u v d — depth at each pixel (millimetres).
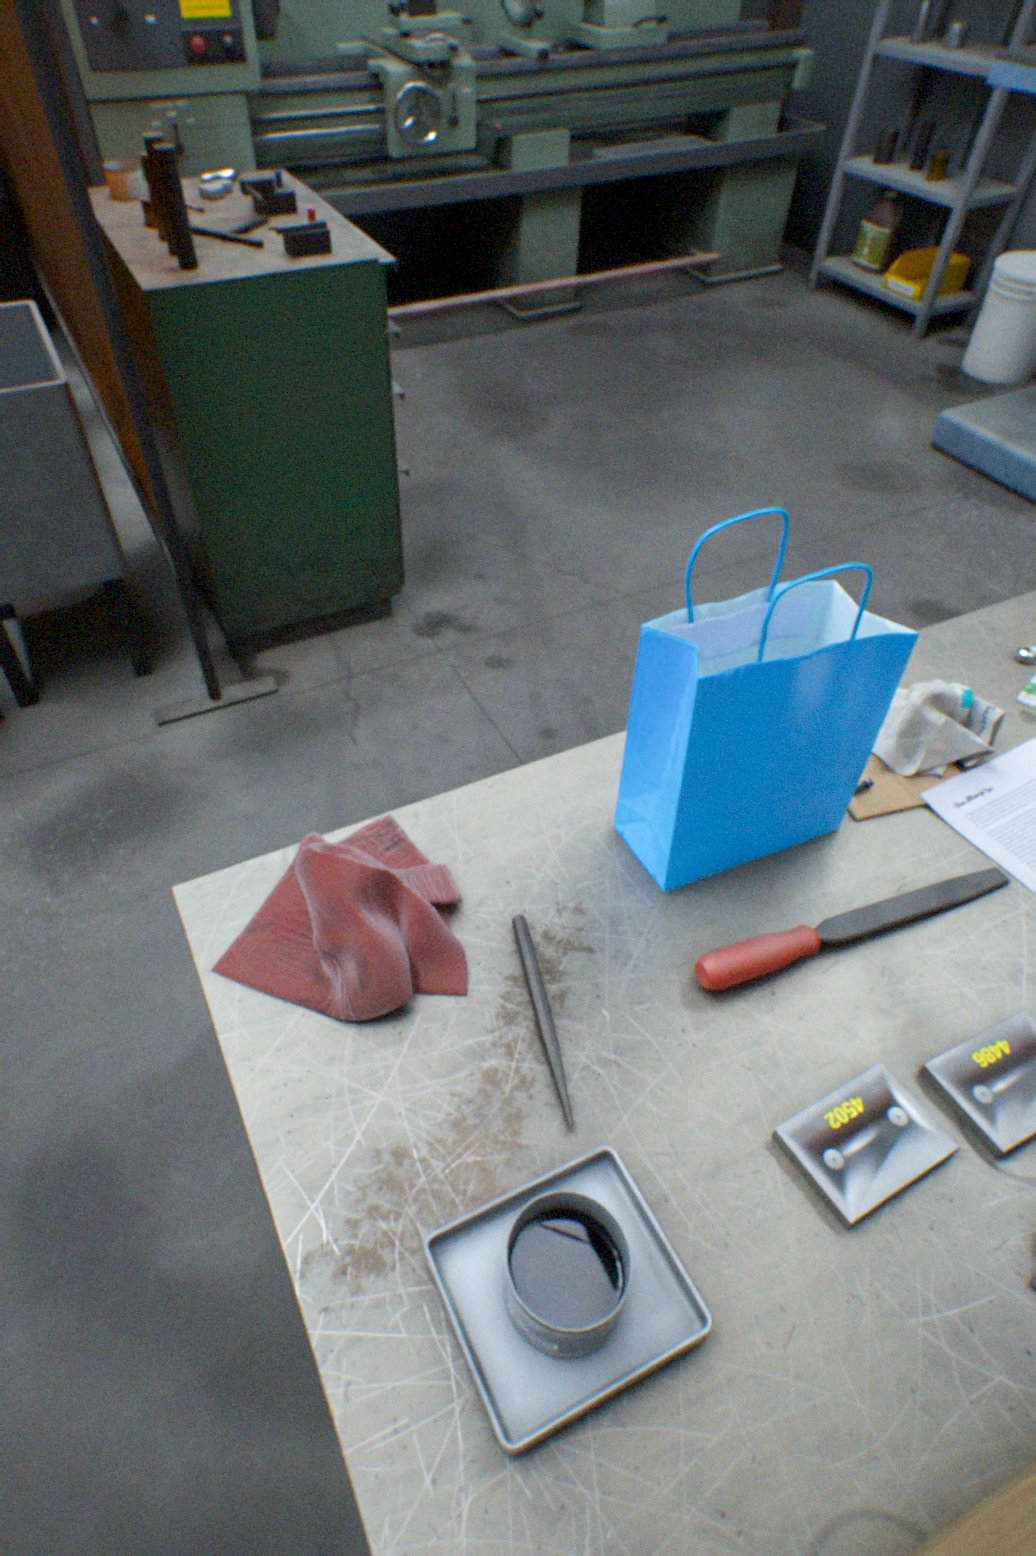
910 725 887
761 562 2794
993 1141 641
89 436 3328
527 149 3813
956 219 3660
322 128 3470
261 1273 1419
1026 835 847
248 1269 1423
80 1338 1361
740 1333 568
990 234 3913
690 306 4261
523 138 3780
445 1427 535
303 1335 1363
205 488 2109
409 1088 673
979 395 3602
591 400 3573
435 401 3559
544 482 3128
